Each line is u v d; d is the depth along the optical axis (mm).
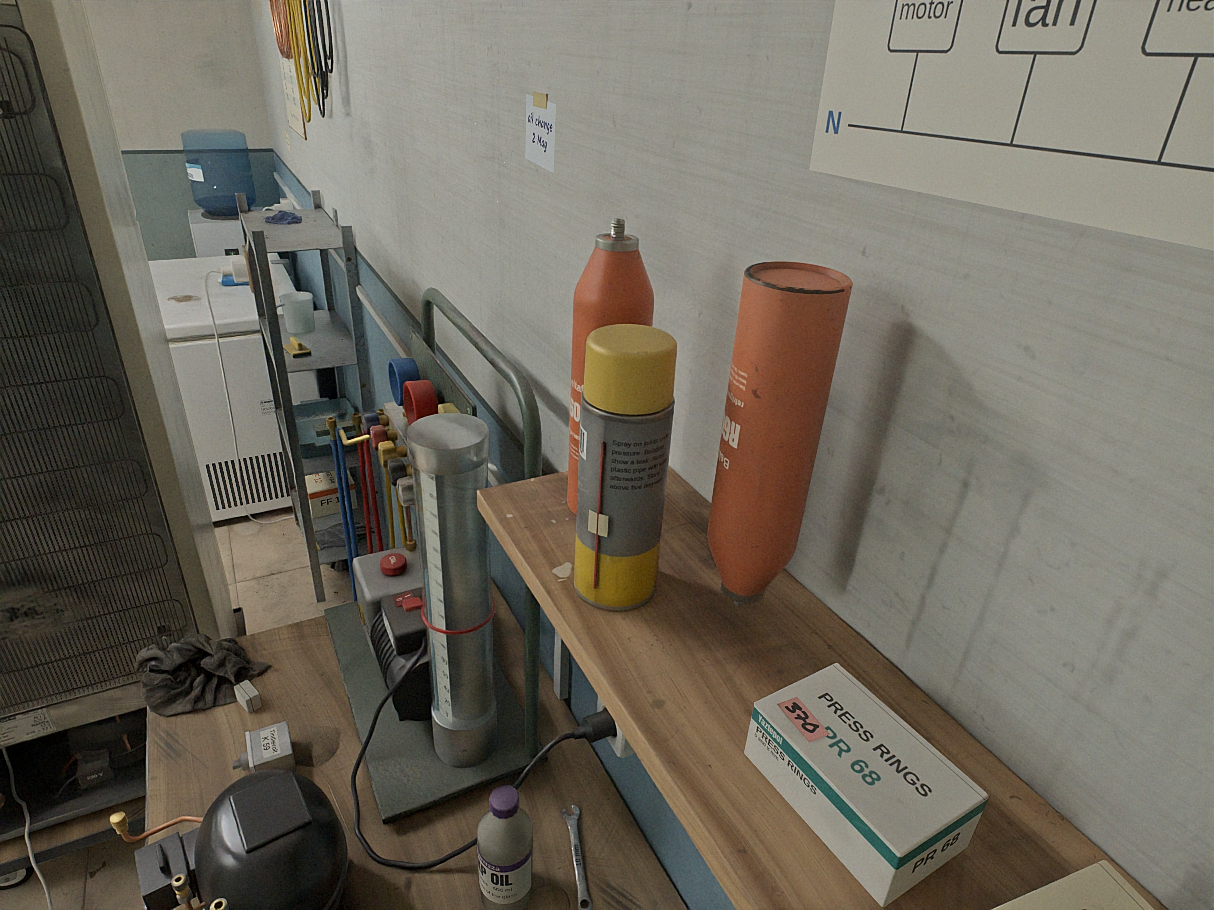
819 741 422
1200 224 326
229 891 786
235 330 2715
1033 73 377
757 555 529
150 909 817
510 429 1227
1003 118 395
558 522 678
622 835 1022
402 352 1797
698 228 659
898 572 523
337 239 2241
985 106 403
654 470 523
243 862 791
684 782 446
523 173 983
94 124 1295
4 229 1185
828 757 414
